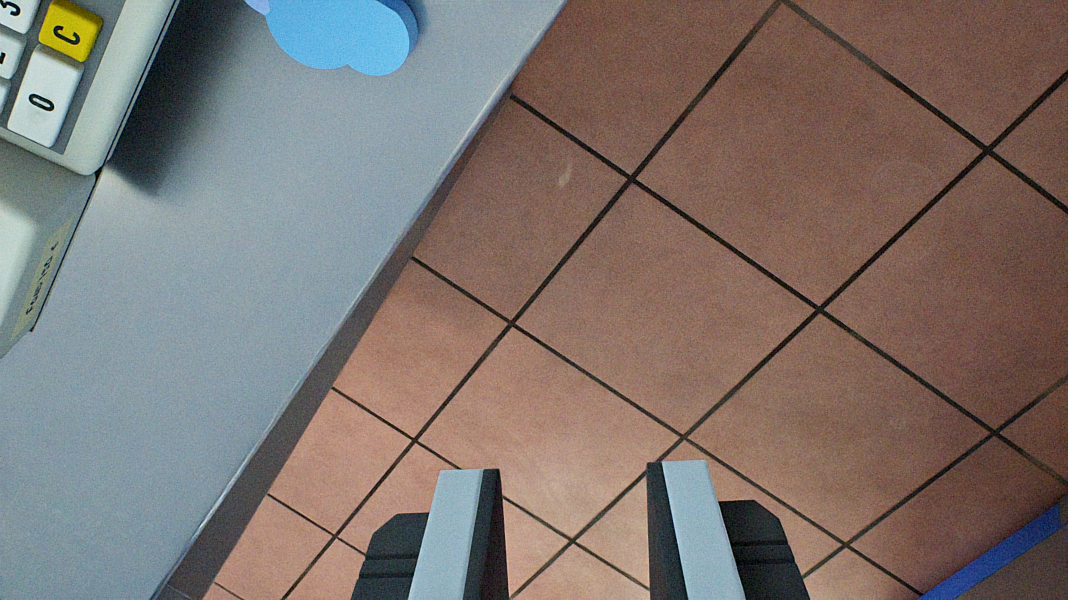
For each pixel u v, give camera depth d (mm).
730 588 108
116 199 596
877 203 1459
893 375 1595
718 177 1494
